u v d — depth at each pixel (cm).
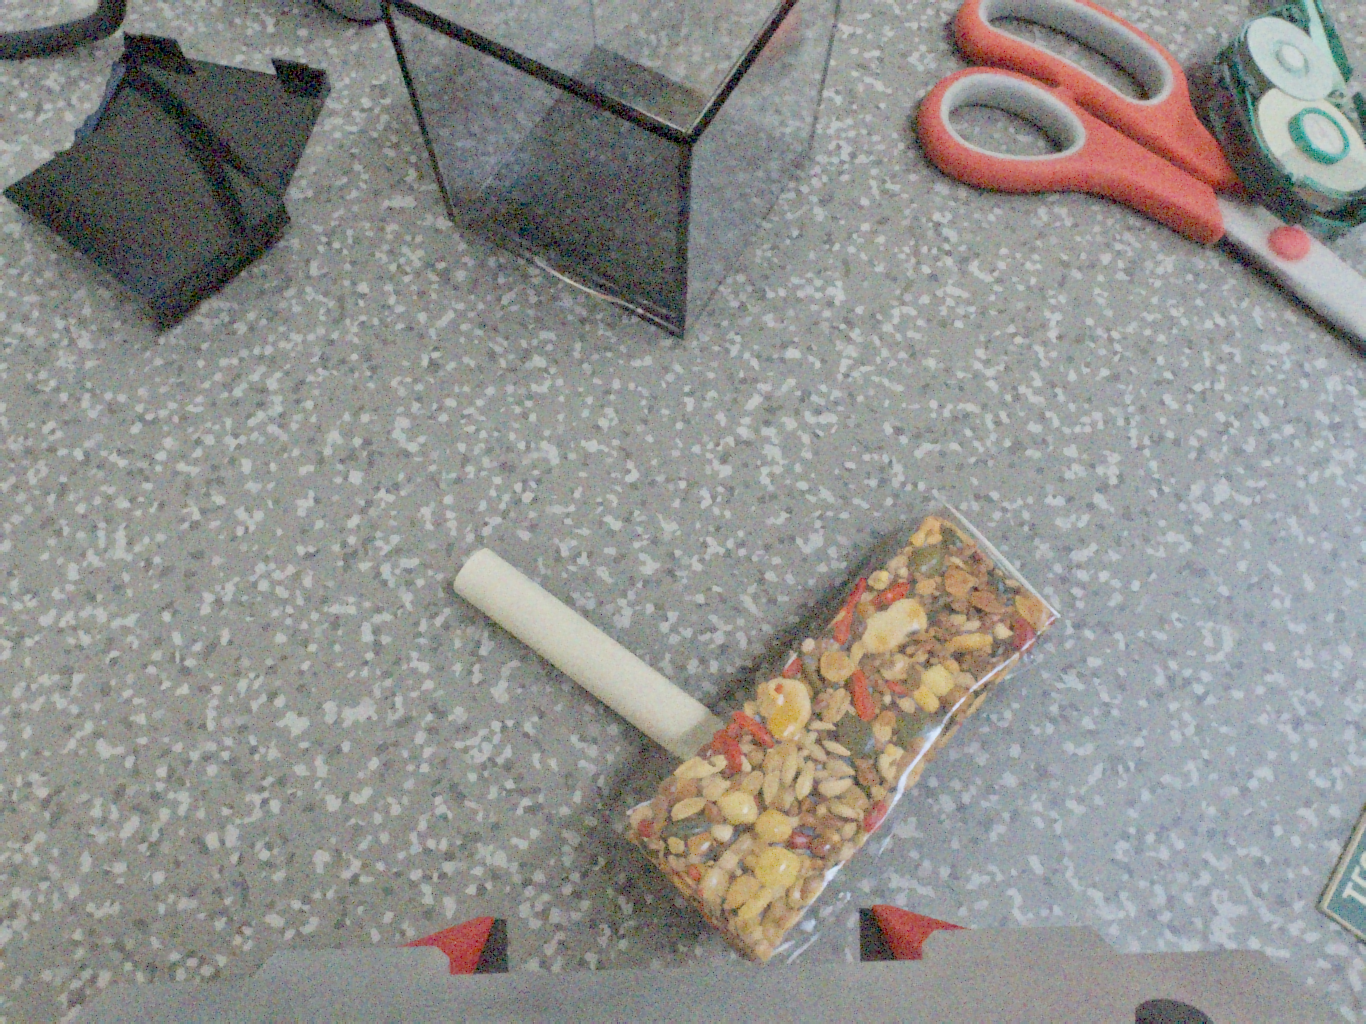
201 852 22.1
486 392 26.2
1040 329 27.1
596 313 27.1
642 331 27.0
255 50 30.3
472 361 26.6
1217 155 28.0
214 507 25.0
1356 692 23.7
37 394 26.1
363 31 30.6
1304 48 28.9
